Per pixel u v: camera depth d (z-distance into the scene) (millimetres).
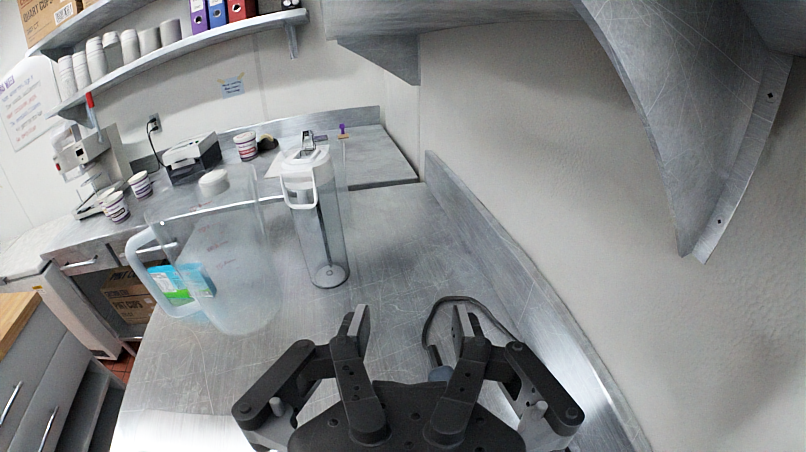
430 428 78
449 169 647
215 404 312
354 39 651
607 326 242
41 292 707
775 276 62
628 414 181
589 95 218
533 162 350
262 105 1219
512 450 69
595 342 260
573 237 294
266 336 417
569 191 289
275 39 1038
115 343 1126
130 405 277
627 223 208
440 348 393
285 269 545
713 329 110
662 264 168
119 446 216
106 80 686
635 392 188
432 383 108
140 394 298
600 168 232
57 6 370
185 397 313
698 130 66
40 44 418
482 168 506
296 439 78
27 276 641
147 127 1026
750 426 58
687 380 127
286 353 125
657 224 171
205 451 239
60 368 454
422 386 107
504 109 388
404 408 94
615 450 175
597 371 232
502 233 442
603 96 200
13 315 329
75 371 517
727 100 57
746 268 85
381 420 80
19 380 281
